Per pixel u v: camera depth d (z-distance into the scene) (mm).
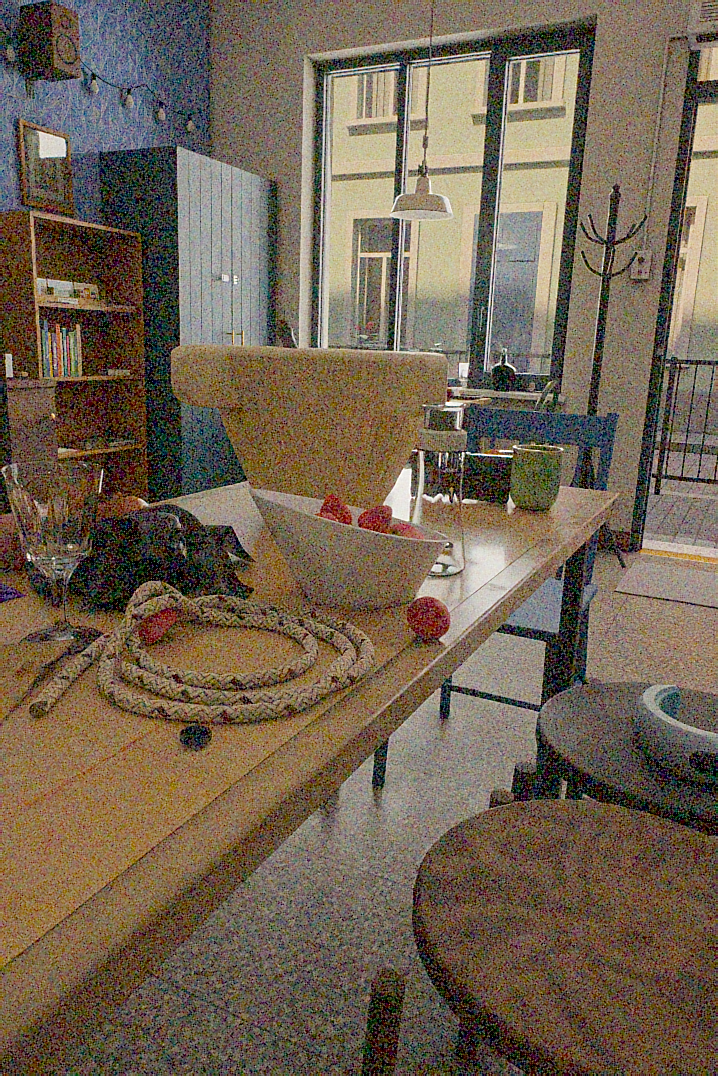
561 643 1505
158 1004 1216
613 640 2840
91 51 3888
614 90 3739
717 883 848
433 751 2010
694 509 5350
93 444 3957
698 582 3596
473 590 836
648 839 920
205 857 390
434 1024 1200
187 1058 1127
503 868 859
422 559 741
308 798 473
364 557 711
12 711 527
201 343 4183
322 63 4502
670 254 3788
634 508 4096
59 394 3981
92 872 375
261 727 522
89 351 4117
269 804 438
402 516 1186
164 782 453
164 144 4424
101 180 4049
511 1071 1126
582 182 3880
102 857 386
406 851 1608
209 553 762
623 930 775
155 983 1255
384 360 953
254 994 1242
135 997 1227
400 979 725
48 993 307
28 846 392
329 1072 1114
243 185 4313
